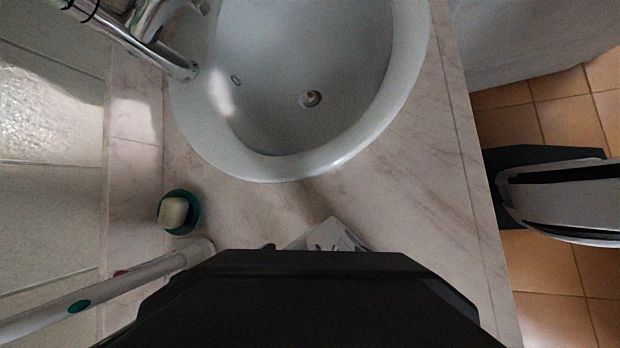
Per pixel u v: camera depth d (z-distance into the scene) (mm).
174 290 54
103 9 175
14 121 191
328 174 217
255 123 328
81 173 231
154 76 317
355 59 346
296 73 398
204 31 274
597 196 240
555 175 284
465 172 174
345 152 190
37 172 200
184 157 298
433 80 189
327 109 369
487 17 446
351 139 189
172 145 309
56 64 224
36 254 193
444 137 181
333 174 215
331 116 365
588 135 714
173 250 272
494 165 666
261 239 239
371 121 184
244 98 320
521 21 471
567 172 272
